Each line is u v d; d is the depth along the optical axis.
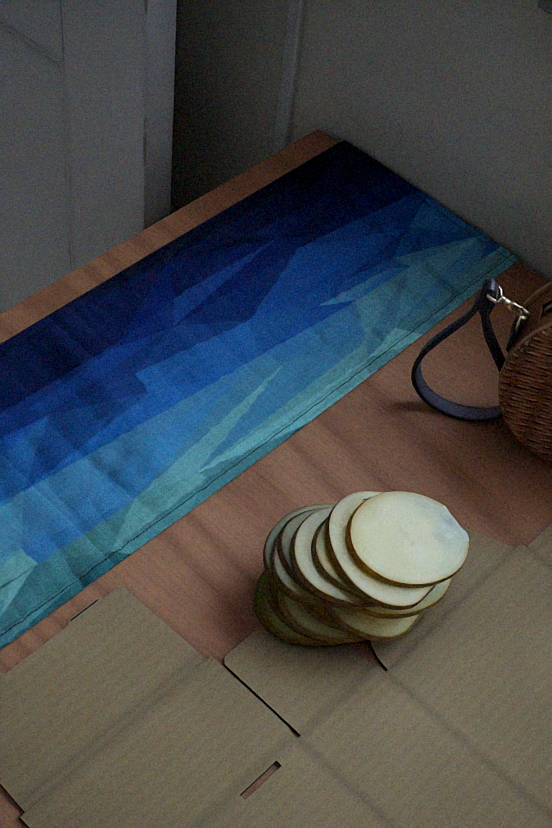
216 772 0.784
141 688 0.816
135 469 0.932
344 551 0.817
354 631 0.827
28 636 0.836
